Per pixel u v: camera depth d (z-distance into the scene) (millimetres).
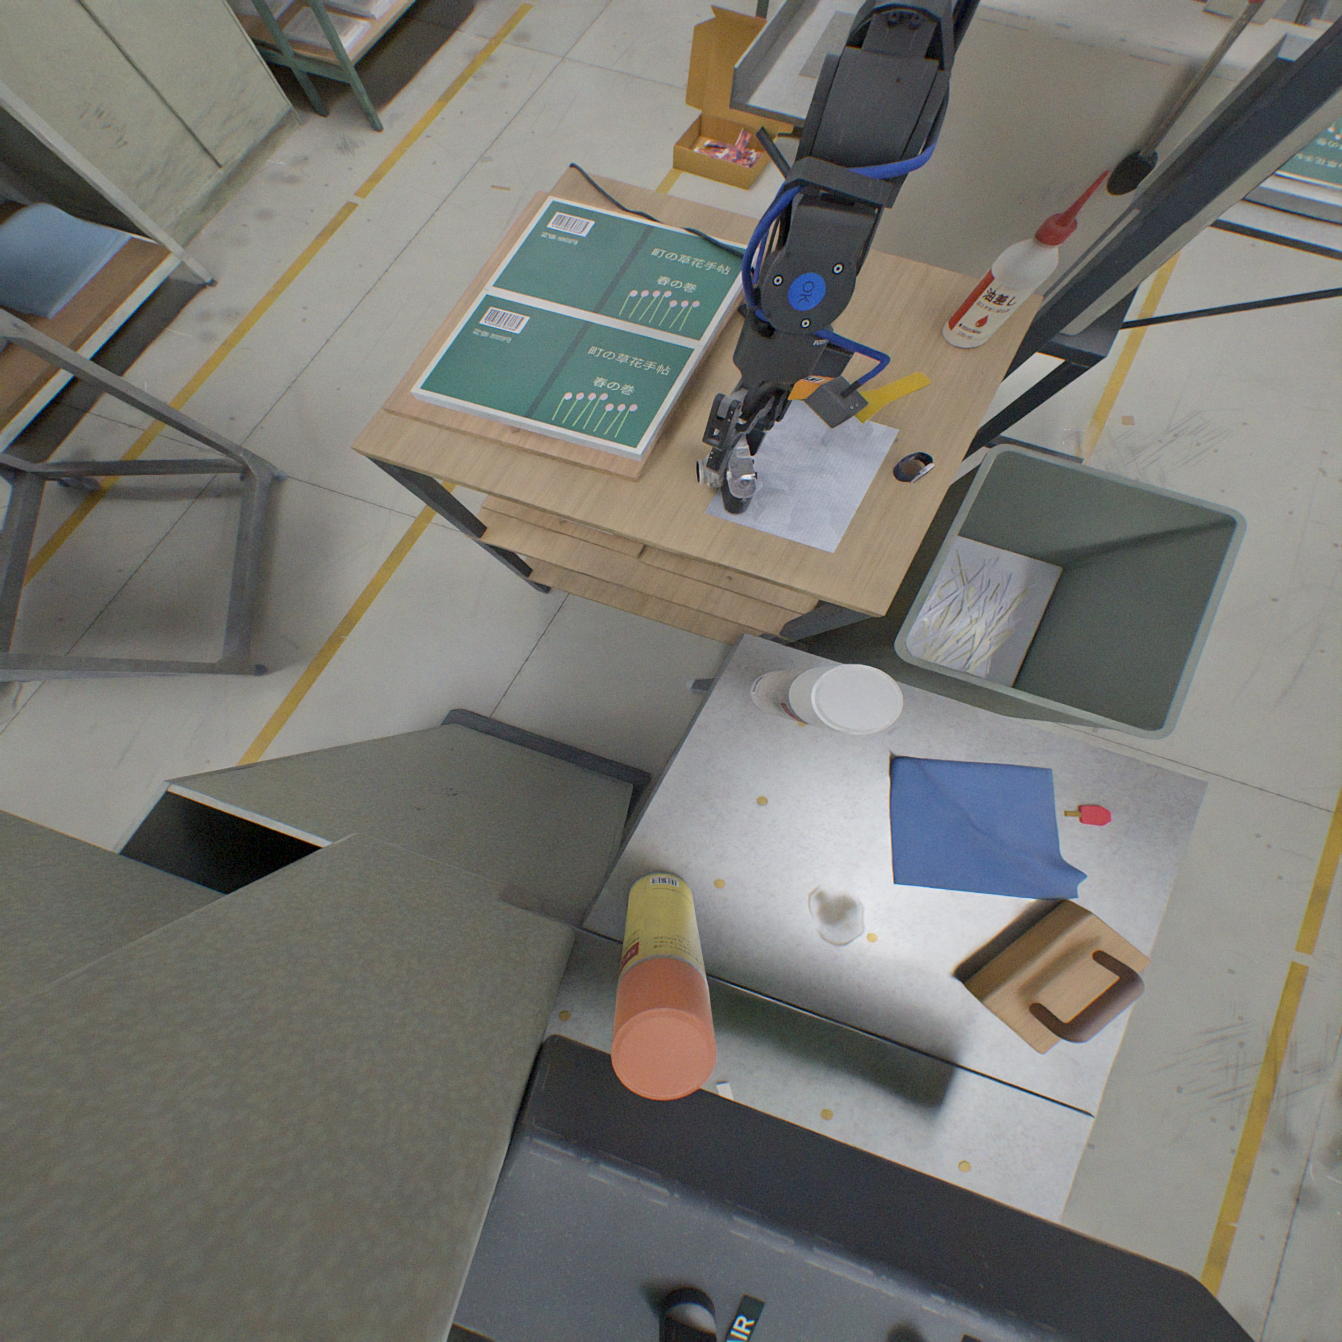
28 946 374
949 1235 274
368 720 1352
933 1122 431
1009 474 878
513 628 1406
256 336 1592
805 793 485
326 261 1652
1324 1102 1187
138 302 1483
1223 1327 274
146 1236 173
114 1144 195
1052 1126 431
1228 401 1568
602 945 457
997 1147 427
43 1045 221
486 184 1720
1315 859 1297
